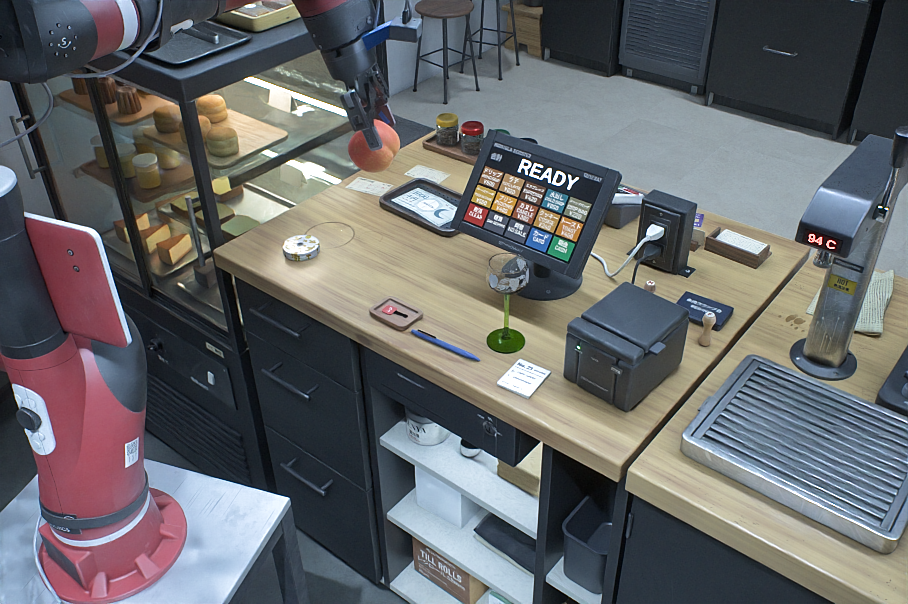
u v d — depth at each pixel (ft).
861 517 3.673
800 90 13.184
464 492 5.386
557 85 15.129
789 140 13.304
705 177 12.400
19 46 3.091
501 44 15.107
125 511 3.880
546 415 4.341
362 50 4.270
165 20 3.682
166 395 7.384
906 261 10.628
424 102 14.625
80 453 3.657
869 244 4.094
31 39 3.096
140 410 3.770
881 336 4.806
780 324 4.904
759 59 13.358
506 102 14.580
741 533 3.774
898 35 11.990
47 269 3.248
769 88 13.476
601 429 4.258
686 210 5.060
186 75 5.009
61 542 3.931
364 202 6.068
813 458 3.958
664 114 14.116
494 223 4.939
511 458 4.644
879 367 4.598
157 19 3.614
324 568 7.149
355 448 5.808
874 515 3.687
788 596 3.902
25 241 3.155
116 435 3.697
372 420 5.618
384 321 4.948
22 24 3.075
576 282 5.222
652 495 4.025
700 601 4.310
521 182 4.884
